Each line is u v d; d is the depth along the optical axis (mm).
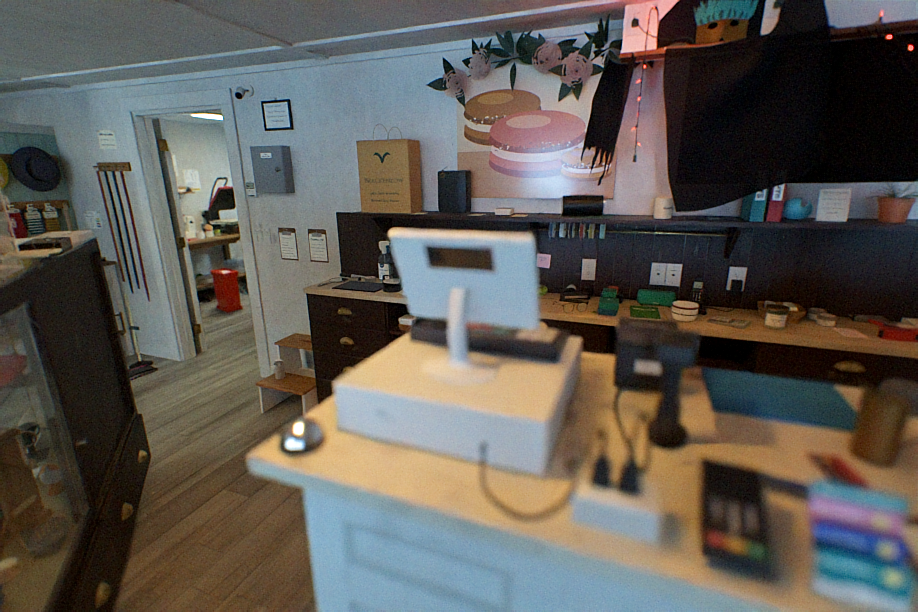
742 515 609
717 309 2246
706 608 563
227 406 3212
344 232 3024
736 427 896
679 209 1948
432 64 2523
